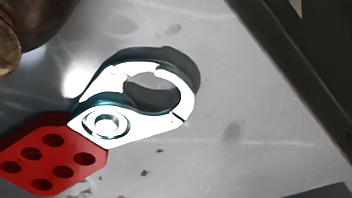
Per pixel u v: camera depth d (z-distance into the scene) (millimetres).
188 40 414
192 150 466
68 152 457
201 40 414
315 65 516
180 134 458
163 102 443
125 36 414
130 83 435
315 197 487
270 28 472
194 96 428
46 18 366
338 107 532
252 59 420
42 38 376
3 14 350
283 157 466
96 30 413
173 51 419
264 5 482
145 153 470
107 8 404
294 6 520
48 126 444
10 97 446
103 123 441
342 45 580
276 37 475
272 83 430
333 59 551
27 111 453
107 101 439
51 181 474
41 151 457
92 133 449
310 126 449
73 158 460
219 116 448
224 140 460
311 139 455
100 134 450
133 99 443
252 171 475
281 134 454
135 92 439
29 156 464
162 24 408
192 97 428
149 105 445
